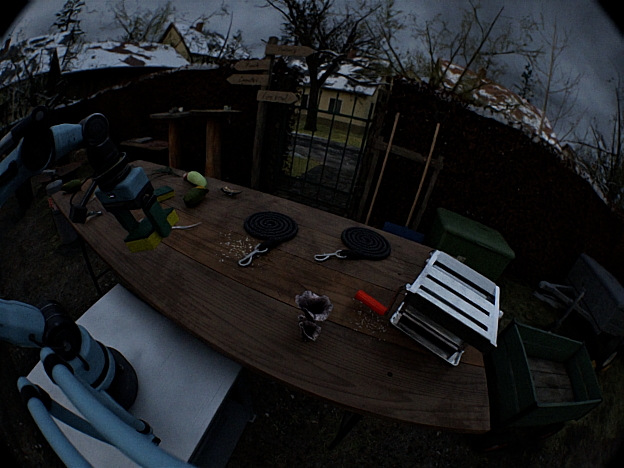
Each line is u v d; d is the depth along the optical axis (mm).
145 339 419
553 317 1649
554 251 2000
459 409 311
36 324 129
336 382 359
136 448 56
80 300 980
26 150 85
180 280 487
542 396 614
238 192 911
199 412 326
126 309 465
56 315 172
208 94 2659
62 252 1225
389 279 639
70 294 972
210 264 557
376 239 799
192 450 255
